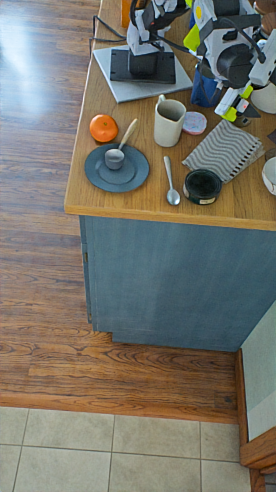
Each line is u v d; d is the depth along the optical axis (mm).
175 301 1429
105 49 1310
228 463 1569
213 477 1543
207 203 1023
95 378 1699
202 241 1122
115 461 1552
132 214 1026
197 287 1337
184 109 1070
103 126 1089
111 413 1634
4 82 2580
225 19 752
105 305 1489
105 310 1524
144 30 1104
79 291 1891
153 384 1699
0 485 1497
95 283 1357
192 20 1378
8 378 1683
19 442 1568
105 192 1036
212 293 1364
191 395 1685
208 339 1689
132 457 1562
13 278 1908
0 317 1810
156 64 1223
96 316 1573
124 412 1637
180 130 1093
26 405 1633
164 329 1635
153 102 1213
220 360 1764
